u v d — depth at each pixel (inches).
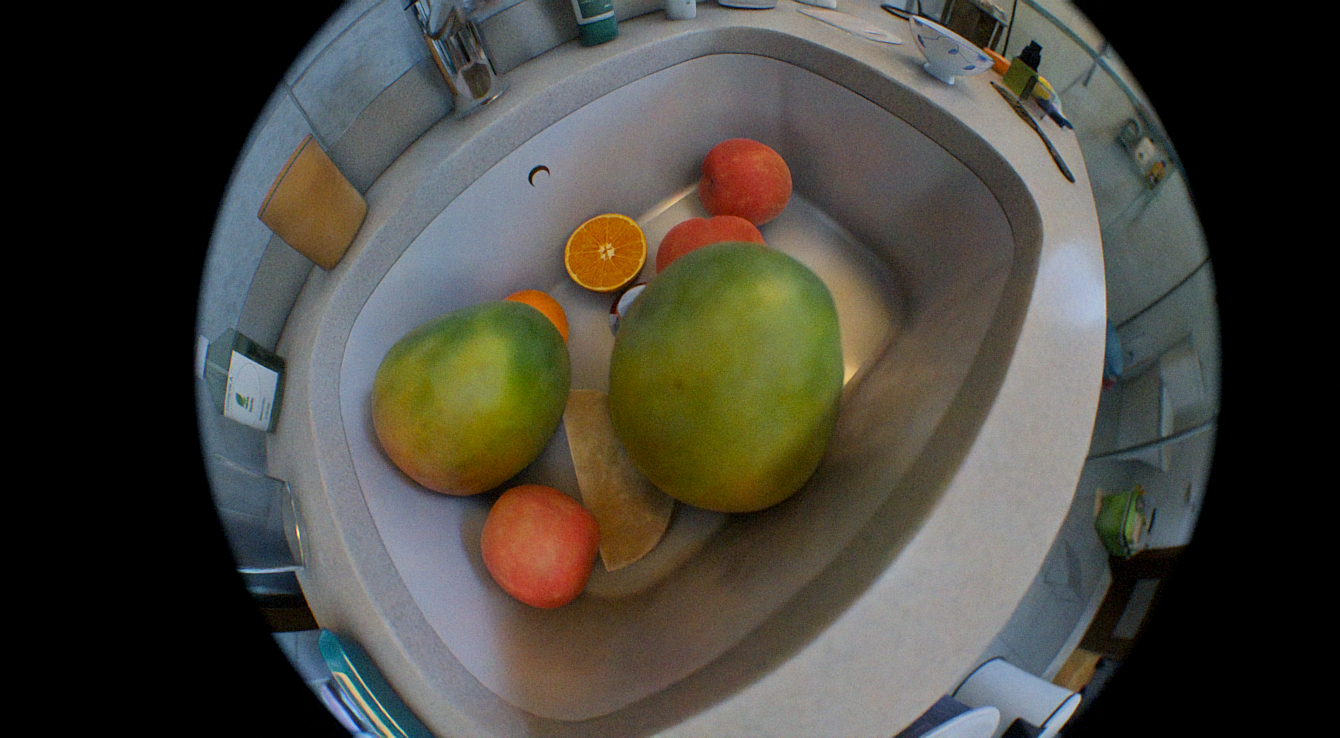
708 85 9.42
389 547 4.10
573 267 10.49
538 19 5.91
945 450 3.73
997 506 3.01
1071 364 3.49
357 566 2.84
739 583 5.46
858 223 11.35
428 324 5.92
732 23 7.32
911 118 6.73
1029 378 3.48
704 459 5.62
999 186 5.79
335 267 4.95
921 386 6.16
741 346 4.98
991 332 4.74
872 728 2.09
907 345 8.91
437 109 6.20
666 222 12.42
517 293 9.82
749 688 2.56
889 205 9.74
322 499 3.08
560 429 10.23
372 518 4.17
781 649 2.84
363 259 5.08
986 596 2.61
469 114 6.01
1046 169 5.29
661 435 5.72
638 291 10.67
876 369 9.87
